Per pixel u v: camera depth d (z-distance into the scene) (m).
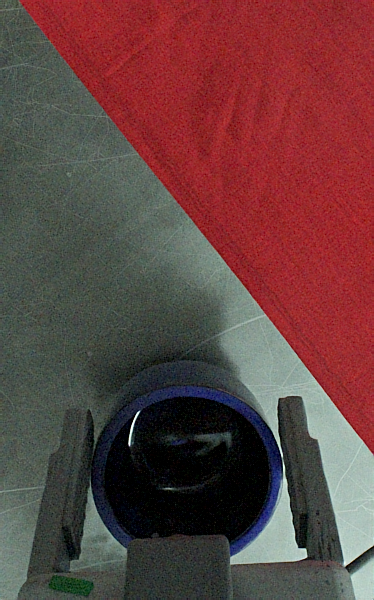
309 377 0.385
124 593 0.212
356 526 0.396
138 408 0.313
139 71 0.362
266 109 0.367
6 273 0.374
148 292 0.377
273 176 0.371
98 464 0.314
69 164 0.368
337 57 0.364
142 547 0.222
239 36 0.362
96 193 0.370
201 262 0.376
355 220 0.375
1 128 0.365
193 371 0.332
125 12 0.359
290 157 0.370
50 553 0.262
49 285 0.375
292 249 0.376
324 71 0.365
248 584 0.233
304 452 0.294
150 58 0.361
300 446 0.296
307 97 0.366
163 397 0.311
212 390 0.310
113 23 0.359
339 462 0.392
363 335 0.382
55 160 0.368
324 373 0.384
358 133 0.369
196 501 0.375
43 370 0.381
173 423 0.375
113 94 0.363
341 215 0.374
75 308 0.377
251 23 0.361
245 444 0.375
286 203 0.373
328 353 0.383
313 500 0.274
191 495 0.378
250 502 0.340
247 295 0.379
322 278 0.378
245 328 0.381
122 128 0.366
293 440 0.301
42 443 0.386
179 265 0.376
